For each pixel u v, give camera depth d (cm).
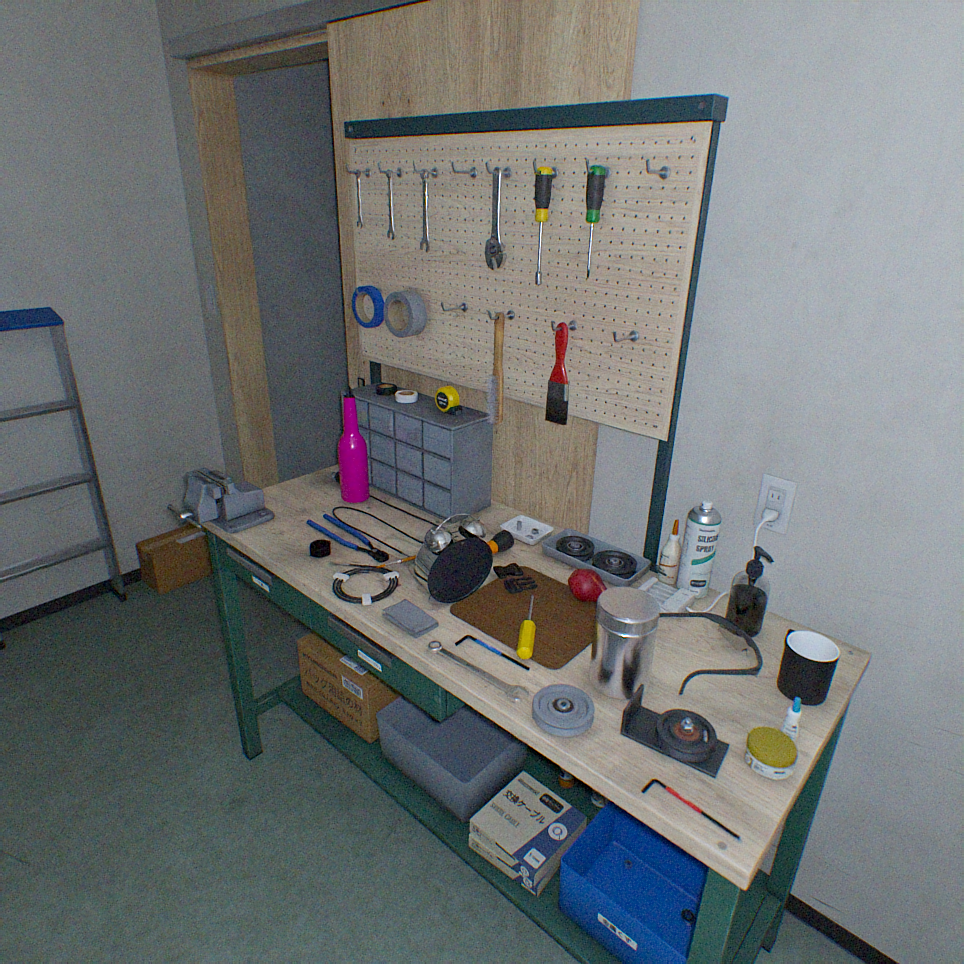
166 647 251.0
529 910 143.9
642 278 127.7
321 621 145.0
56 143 226.3
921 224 106.5
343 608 132.7
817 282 119.1
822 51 108.8
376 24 164.5
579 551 151.6
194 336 280.8
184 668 240.3
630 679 108.1
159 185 254.1
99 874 167.9
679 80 125.0
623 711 101.2
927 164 103.8
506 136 139.2
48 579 264.4
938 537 117.8
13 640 252.6
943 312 107.9
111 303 253.2
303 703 200.2
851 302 116.4
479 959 151.4
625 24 123.9
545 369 149.9
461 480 165.0
